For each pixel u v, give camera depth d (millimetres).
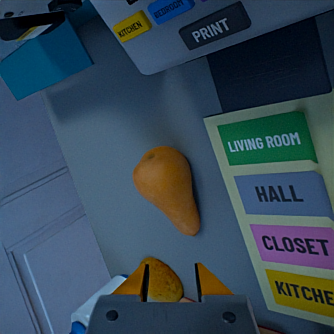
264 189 333
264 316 397
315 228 311
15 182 717
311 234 316
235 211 368
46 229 773
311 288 336
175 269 483
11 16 283
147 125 419
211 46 219
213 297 184
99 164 523
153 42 240
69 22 337
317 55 214
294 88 231
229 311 161
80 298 841
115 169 498
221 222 391
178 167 354
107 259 613
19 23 302
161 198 358
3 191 699
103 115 473
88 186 569
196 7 204
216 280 208
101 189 544
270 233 347
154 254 506
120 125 455
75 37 343
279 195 324
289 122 293
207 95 344
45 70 409
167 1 206
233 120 331
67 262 811
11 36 320
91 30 429
